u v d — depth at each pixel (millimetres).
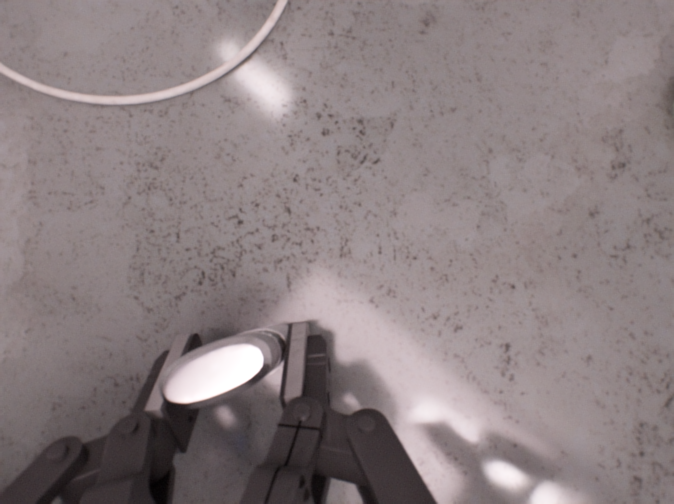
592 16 215
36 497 116
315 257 204
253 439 194
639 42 213
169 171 211
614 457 189
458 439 192
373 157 209
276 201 208
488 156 208
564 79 212
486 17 217
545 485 188
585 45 213
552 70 212
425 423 193
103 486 112
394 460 113
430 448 191
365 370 196
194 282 204
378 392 195
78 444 129
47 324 203
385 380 196
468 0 218
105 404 198
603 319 197
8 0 225
